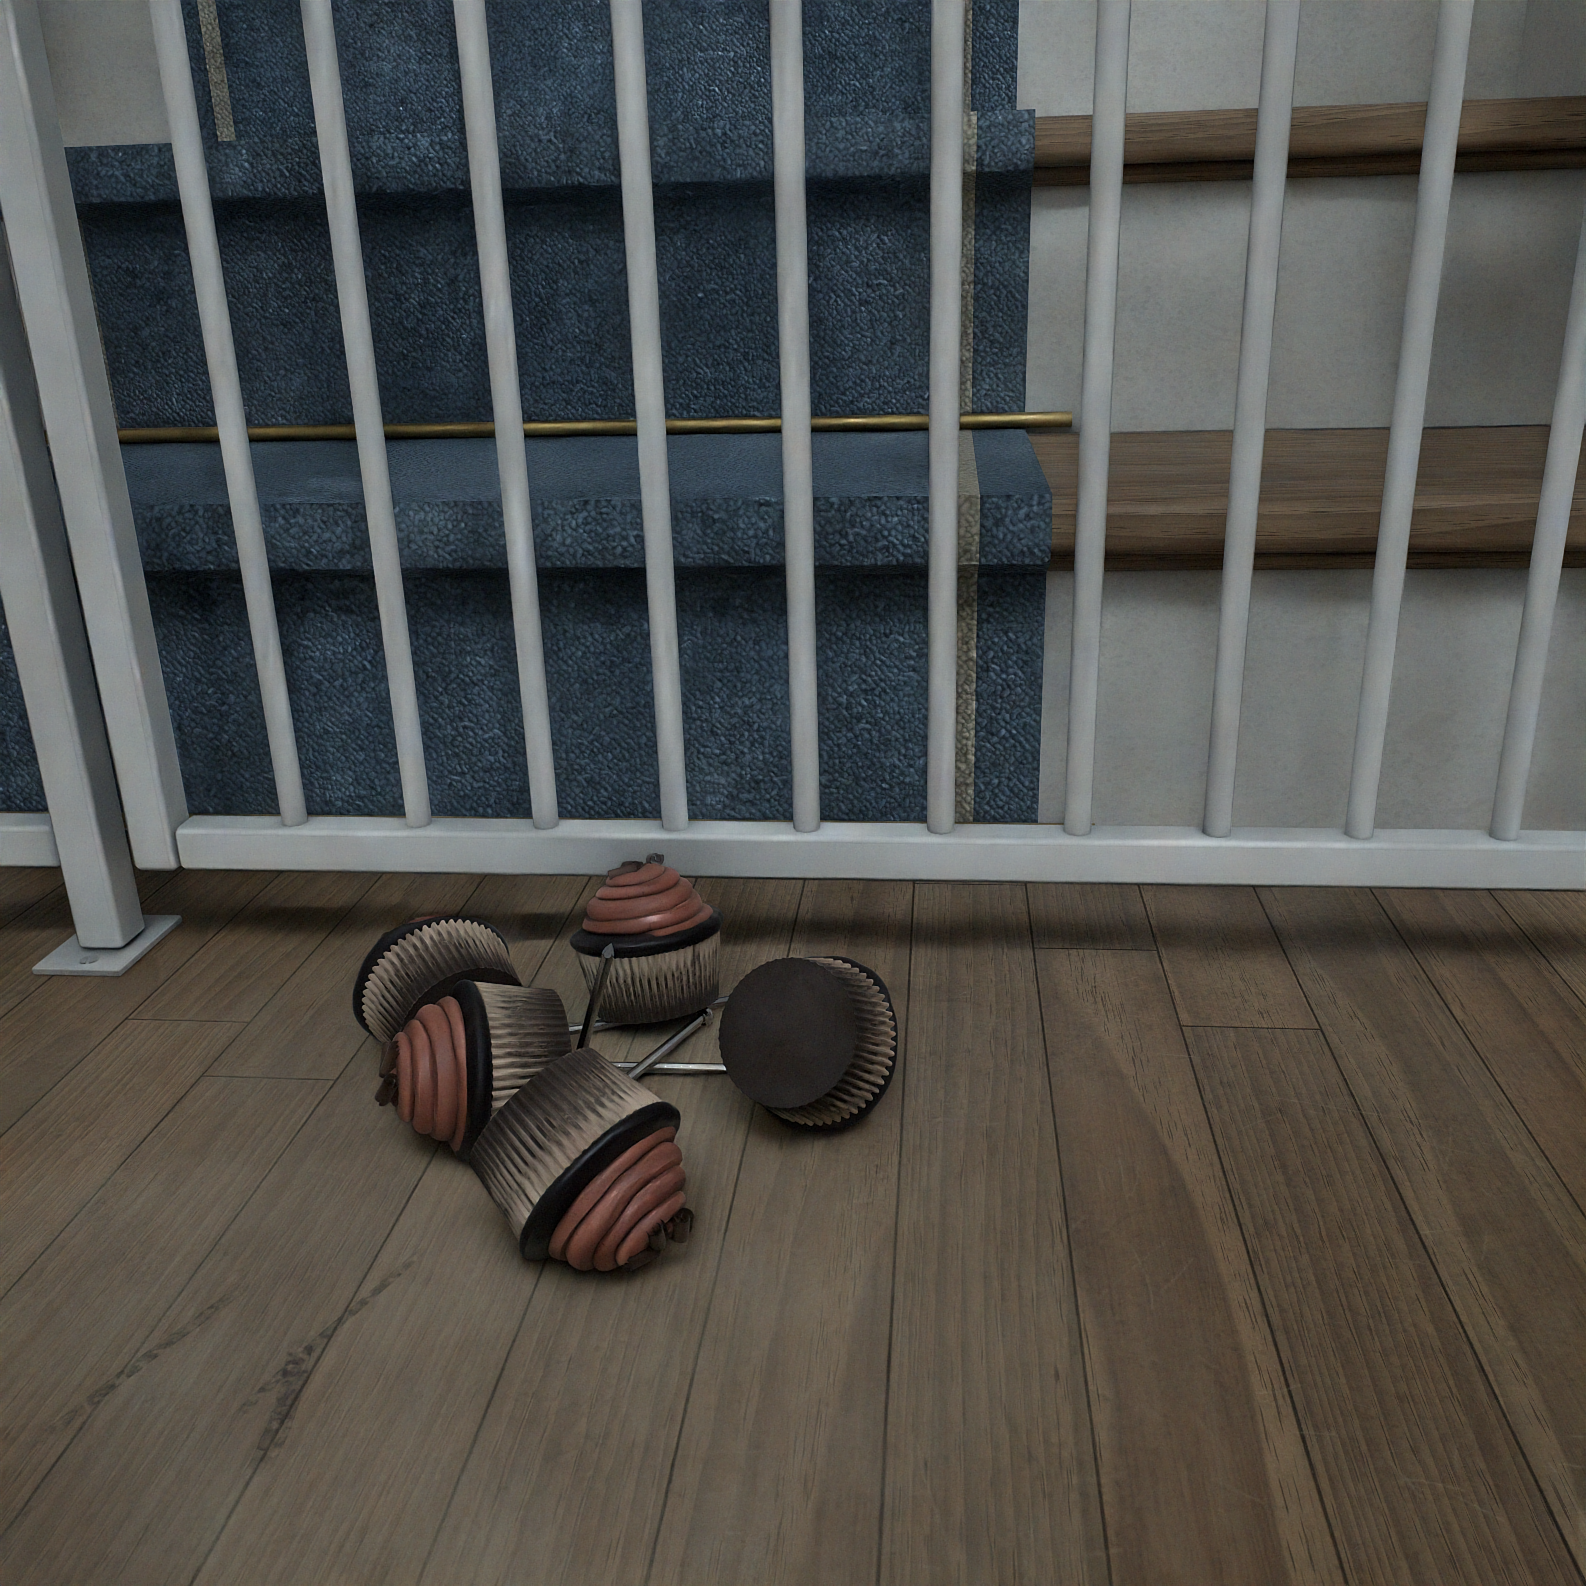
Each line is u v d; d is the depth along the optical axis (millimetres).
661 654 618
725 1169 521
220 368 595
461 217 948
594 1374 427
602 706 792
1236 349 932
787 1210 497
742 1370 427
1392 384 930
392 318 975
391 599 623
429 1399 419
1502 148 859
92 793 666
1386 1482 382
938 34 526
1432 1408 406
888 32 1108
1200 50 1094
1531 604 577
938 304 559
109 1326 452
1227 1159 518
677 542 727
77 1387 428
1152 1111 548
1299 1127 535
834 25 1110
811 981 518
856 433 959
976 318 938
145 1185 521
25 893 770
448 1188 515
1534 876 610
